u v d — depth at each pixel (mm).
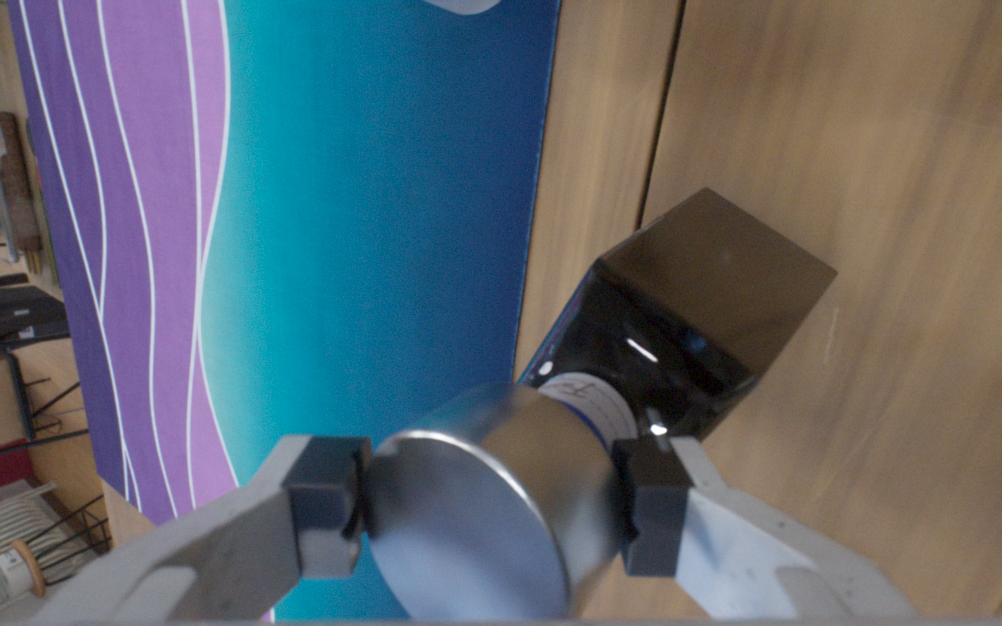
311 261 359
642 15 213
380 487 84
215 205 405
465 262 289
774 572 63
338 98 310
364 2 283
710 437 240
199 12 359
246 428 461
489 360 296
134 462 624
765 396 222
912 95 174
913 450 198
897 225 185
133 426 599
